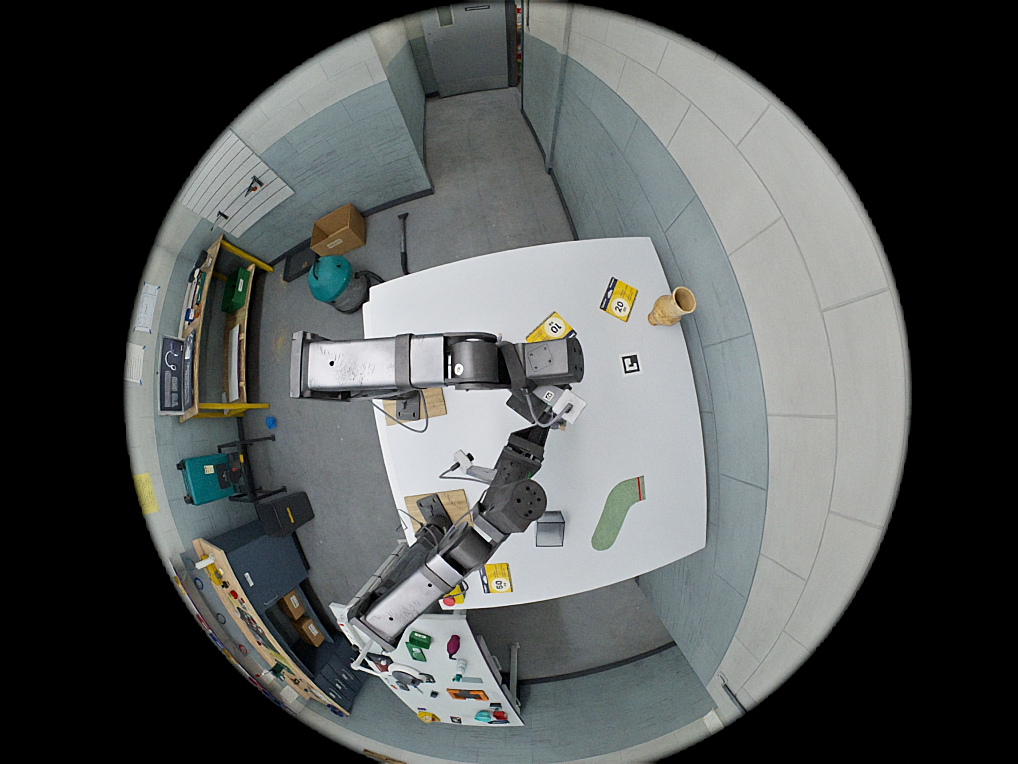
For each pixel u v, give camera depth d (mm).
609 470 685
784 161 167
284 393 1623
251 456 1606
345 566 1567
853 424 199
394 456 691
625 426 689
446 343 292
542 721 943
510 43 981
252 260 1363
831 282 206
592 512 681
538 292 705
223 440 1334
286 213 1199
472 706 725
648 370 694
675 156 488
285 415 1616
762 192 284
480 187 1669
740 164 295
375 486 1592
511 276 707
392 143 1059
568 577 673
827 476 264
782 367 401
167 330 651
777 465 433
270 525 1250
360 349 250
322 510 1586
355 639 713
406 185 1492
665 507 679
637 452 686
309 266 1597
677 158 485
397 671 475
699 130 338
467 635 753
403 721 815
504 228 1651
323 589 1555
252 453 1607
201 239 717
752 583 450
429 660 746
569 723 872
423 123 1642
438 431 693
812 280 256
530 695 1289
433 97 1751
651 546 674
